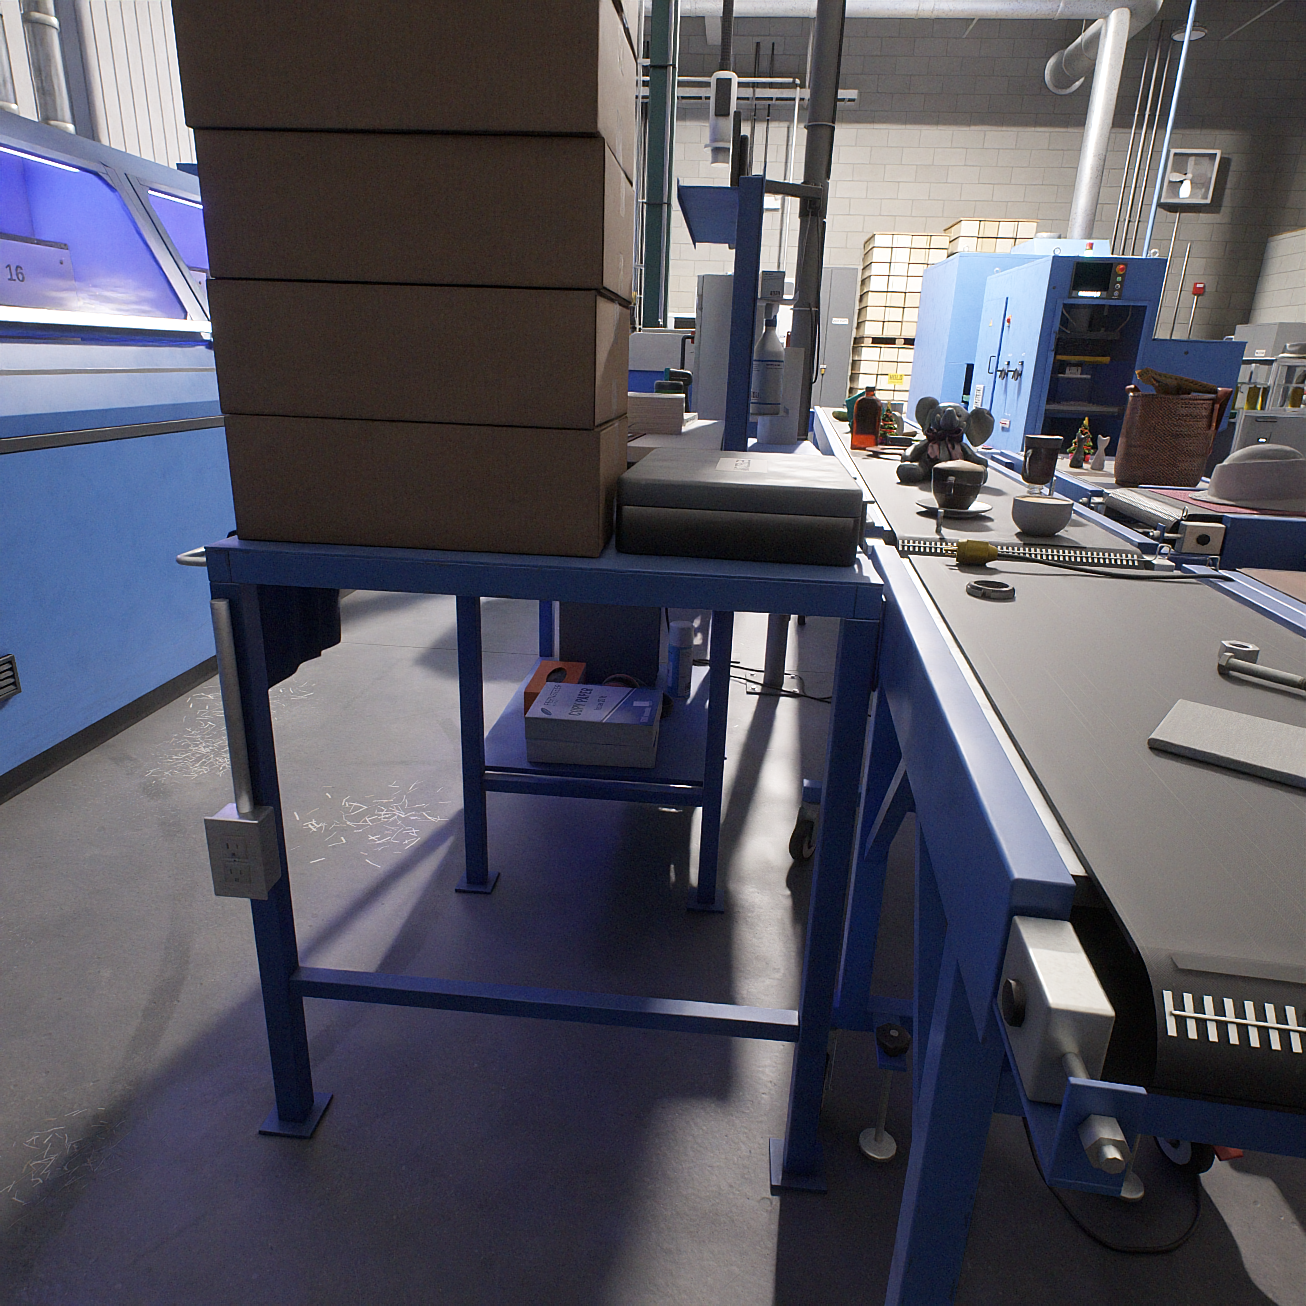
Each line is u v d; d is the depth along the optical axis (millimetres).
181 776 2387
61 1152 1273
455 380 1008
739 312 1519
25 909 1809
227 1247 1148
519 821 2220
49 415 2207
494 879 1958
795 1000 1631
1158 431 2409
